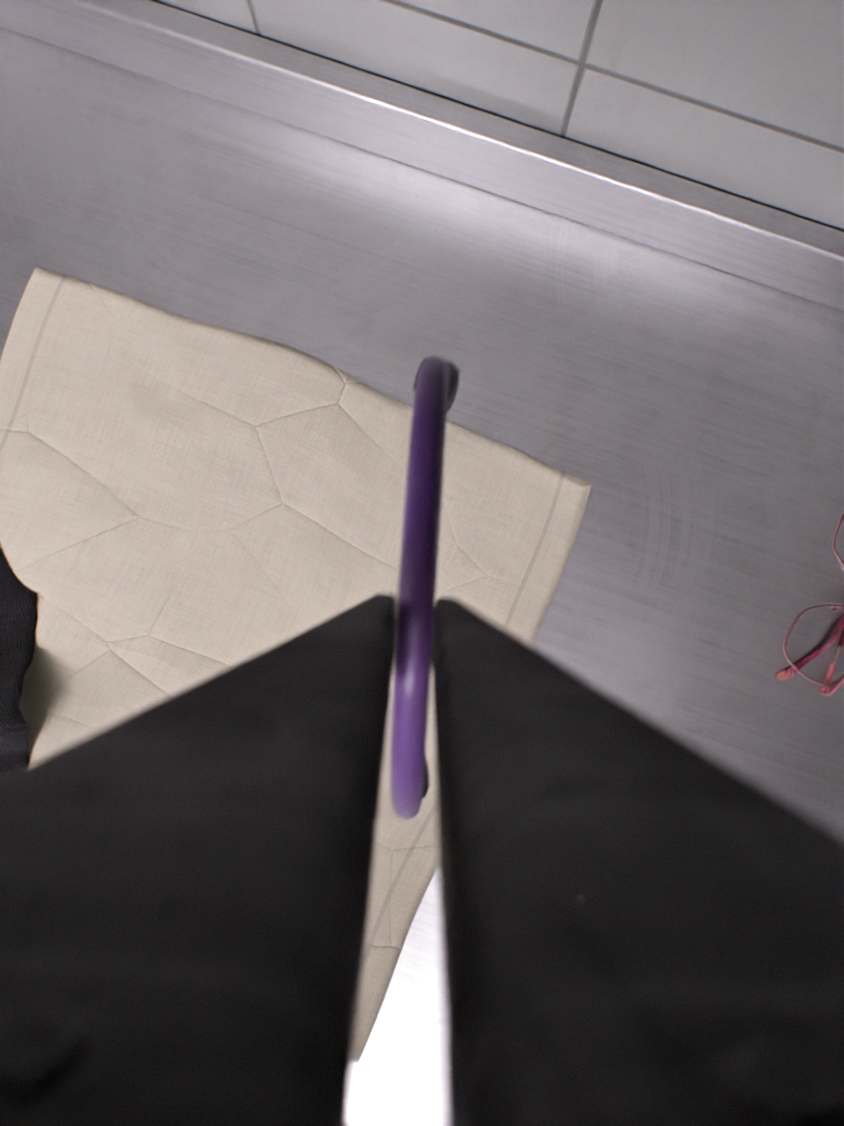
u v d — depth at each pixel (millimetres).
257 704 84
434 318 564
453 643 115
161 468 557
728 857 57
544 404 560
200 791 63
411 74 510
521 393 560
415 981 533
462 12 444
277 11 496
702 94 442
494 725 82
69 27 549
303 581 551
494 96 503
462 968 52
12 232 570
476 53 471
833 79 402
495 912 52
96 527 555
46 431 559
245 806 61
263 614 550
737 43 401
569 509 554
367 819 70
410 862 537
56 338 564
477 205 570
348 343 563
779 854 58
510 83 486
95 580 552
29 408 560
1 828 55
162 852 54
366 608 133
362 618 126
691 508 554
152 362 562
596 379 561
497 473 556
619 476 556
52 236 570
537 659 108
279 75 520
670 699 545
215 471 557
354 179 572
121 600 551
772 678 546
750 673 546
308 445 558
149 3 518
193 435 559
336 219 570
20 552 554
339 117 543
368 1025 530
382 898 536
